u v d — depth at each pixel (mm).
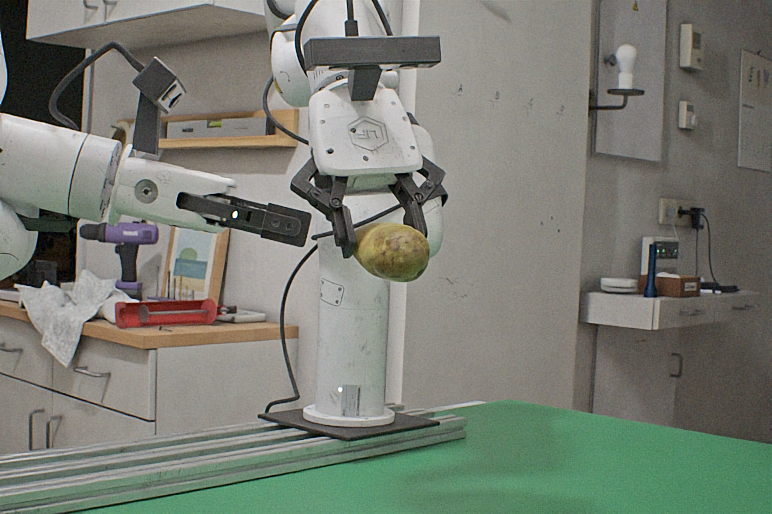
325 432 1349
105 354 2208
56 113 914
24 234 909
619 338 3070
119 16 2365
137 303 2185
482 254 2493
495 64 2485
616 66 2963
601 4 2888
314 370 2353
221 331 2223
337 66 949
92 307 2339
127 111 2865
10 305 2493
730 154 3588
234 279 2544
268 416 1428
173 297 2616
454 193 2402
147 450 1214
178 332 2155
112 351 2189
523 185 2597
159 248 2757
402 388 2313
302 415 1448
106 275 2936
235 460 1204
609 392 3049
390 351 2333
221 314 2310
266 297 2463
